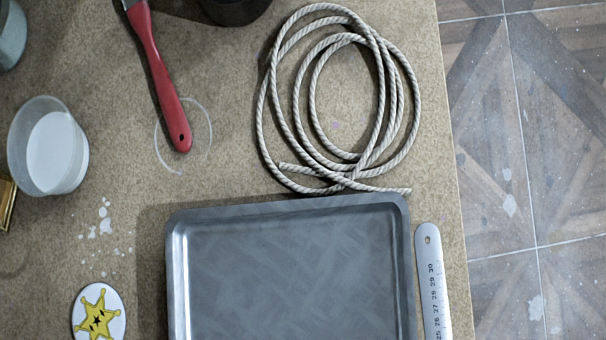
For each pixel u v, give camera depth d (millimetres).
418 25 575
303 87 567
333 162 559
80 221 551
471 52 1465
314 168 550
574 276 1398
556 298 1392
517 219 1415
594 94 1454
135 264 546
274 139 561
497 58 1463
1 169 556
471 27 1472
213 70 569
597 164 1432
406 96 566
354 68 570
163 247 548
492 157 1433
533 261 1403
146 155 559
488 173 1428
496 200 1420
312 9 571
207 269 544
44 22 575
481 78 1457
